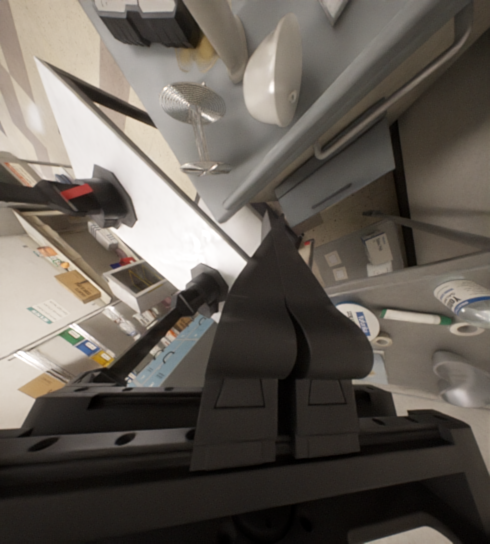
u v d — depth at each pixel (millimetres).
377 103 252
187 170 186
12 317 1519
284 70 122
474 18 193
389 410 63
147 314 2202
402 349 449
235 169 219
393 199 824
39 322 1639
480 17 200
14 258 1626
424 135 516
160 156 1295
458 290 276
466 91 357
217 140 207
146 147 1304
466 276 290
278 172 209
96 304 2021
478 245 288
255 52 122
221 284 527
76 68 1171
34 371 1533
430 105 457
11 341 1479
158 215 473
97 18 187
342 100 132
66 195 406
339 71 133
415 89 332
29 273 1676
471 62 330
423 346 414
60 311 1774
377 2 110
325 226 1049
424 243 731
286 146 158
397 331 422
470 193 430
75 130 418
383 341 449
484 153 364
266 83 124
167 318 375
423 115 493
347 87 121
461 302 262
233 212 271
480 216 425
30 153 2195
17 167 1456
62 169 1769
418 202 669
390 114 413
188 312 446
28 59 1310
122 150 388
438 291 309
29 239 1726
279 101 132
